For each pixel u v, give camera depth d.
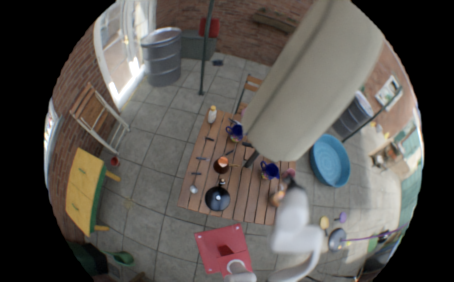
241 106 1.648
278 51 2.539
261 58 2.794
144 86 2.097
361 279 1.023
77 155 0.937
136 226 1.302
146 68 1.810
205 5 1.761
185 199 0.899
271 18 1.867
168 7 1.509
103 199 1.297
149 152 1.692
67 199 0.693
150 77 1.952
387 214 2.039
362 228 1.777
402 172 2.591
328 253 1.530
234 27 2.218
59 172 0.618
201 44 2.253
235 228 1.527
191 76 2.353
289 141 0.470
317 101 0.323
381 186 2.324
